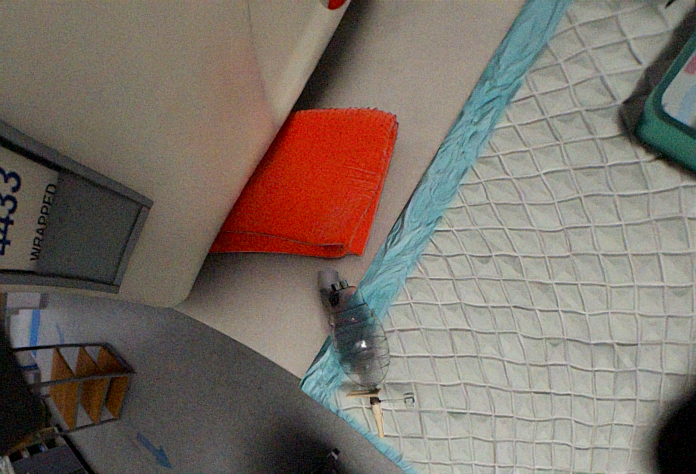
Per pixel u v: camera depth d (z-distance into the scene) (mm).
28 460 1983
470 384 114
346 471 1051
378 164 60
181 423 1471
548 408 77
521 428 97
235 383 1180
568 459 74
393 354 140
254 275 167
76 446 2519
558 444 78
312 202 99
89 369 1409
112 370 1559
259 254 155
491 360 97
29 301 1759
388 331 134
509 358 87
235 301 186
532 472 98
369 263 119
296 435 1119
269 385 1093
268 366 1058
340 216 93
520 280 58
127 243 77
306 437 1097
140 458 1841
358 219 87
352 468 1030
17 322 2843
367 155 58
